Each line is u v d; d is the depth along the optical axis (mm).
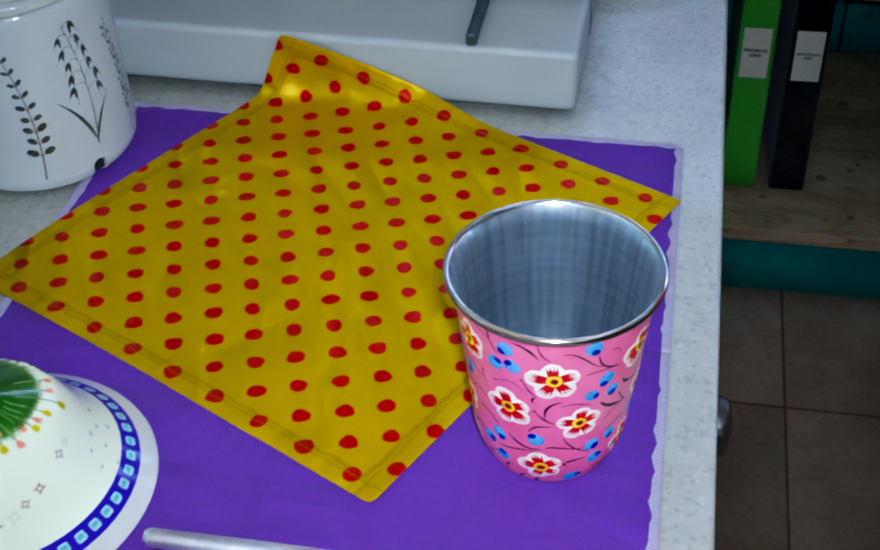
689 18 835
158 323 620
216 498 538
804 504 1508
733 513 1500
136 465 544
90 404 554
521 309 556
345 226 674
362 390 583
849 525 1483
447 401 577
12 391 520
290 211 685
